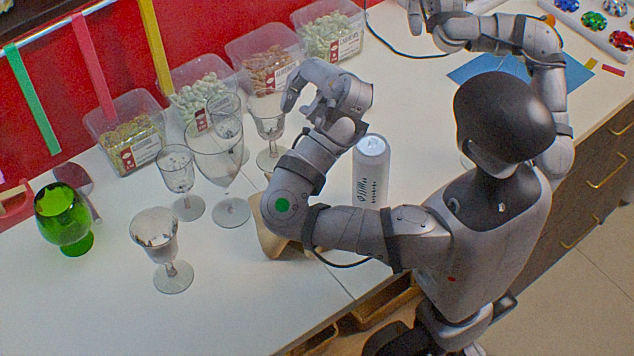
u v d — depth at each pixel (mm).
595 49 1487
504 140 788
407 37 1566
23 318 1149
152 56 1297
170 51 1383
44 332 1127
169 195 1313
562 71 979
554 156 960
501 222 905
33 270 1219
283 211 931
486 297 1082
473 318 1186
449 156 1310
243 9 1425
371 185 1163
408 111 1403
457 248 911
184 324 1120
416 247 909
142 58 1352
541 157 962
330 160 945
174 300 1153
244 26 1457
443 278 978
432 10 1007
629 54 1461
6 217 1268
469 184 930
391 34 1578
